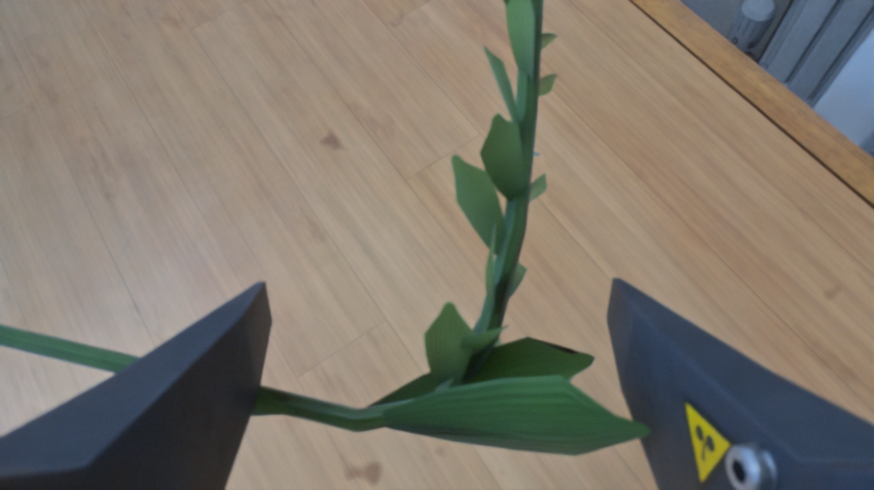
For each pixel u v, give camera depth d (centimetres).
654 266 25.7
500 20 32.1
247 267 27.1
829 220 26.1
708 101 29.0
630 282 25.5
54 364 25.8
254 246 27.5
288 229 27.7
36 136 31.0
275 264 27.0
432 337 11.2
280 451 23.7
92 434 7.8
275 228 27.8
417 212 27.6
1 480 6.0
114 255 27.8
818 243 25.7
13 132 31.2
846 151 27.8
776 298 24.8
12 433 7.8
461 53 31.3
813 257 25.4
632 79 29.9
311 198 28.3
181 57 32.5
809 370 23.5
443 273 26.3
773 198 26.7
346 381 24.6
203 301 26.5
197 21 33.6
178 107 31.1
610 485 22.3
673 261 25.8
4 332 13.9
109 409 8.3
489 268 10.9
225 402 10.6
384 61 31.4
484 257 26.5
